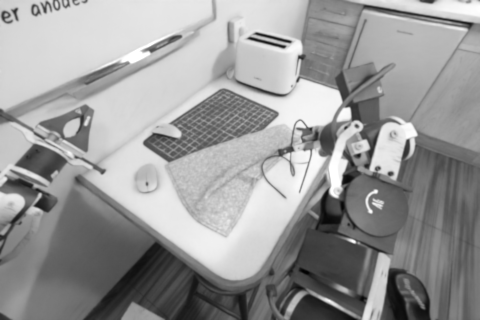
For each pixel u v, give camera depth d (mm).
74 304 1012
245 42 1009
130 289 1241
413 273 1305
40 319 899
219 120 969
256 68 1045
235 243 641
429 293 1243
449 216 1534
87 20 608
